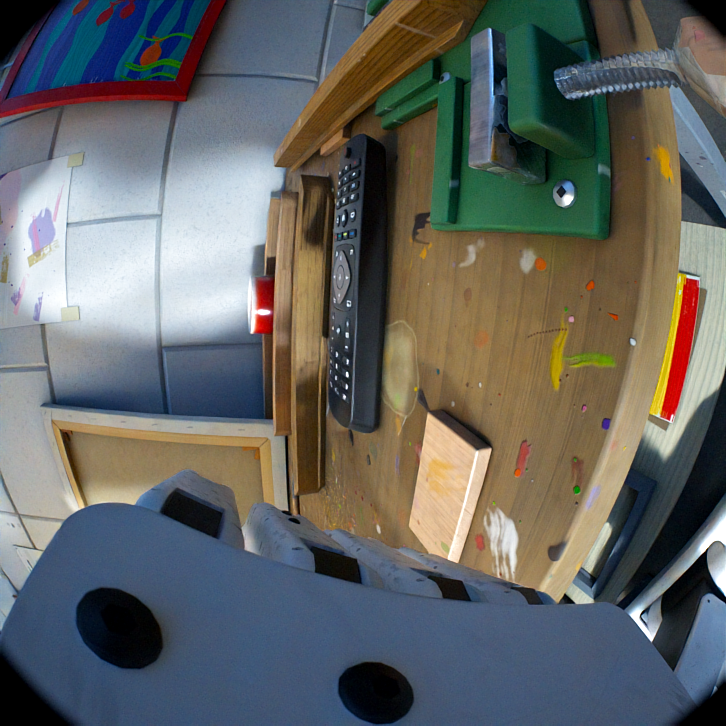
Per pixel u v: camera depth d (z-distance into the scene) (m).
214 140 0.496
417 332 0.187
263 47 0.459
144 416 0.517
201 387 0.615
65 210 0.415
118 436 0.514
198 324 0.582
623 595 0.683
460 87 0.119
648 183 0.067
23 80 0.223
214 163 0.510
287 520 0.065
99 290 0.490
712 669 0.117
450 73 0.126
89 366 0.514
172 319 0.561
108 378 0.536
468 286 0.146
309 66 0.506
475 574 0.068
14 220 0.364
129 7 0.277
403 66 0.151
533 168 0.089
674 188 0.072
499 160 0.084
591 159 0.076
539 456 0.113
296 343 0.332
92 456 0.529
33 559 0.507
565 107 0.065
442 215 0.138
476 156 0.087
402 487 0.208
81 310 0.483
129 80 0.362
